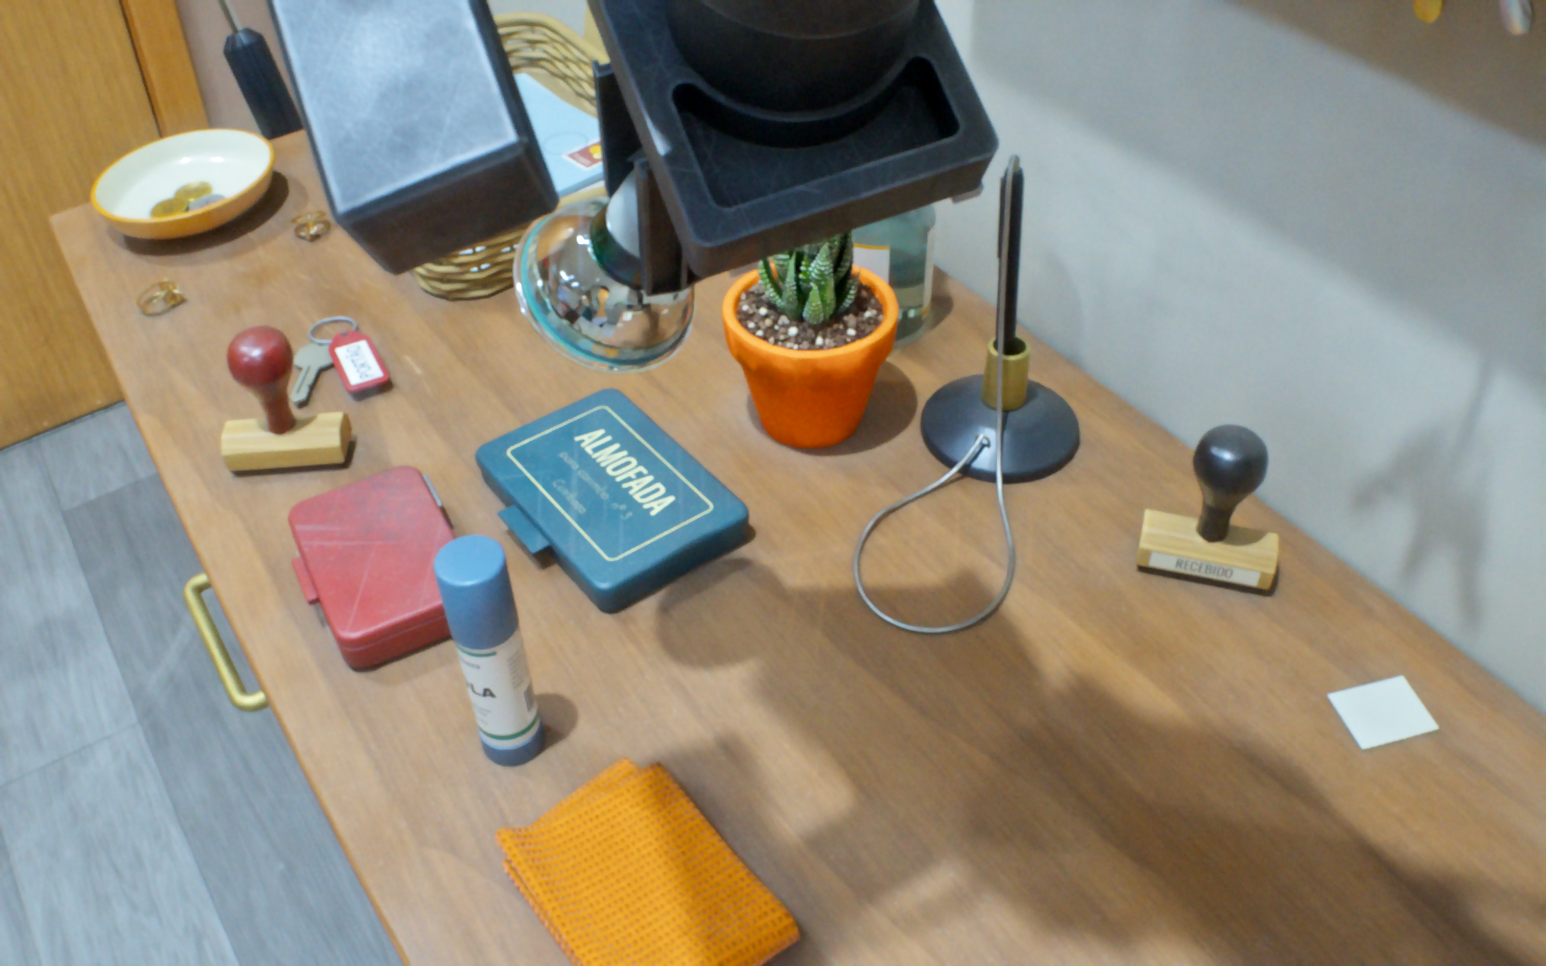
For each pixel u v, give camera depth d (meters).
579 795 0.478
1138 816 0.481
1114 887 0.459
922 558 0.578
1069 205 0.639
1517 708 0.512
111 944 1.310
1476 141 0.443
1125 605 0.557
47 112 1.659
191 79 1.736
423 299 0.728
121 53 1.675
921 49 0.294
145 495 1.816
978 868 0.466
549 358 0.686
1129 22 0.557
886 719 0.515
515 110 0.186
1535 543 0.488
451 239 0.203
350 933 1.326
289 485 0.618
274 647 0.544
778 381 0.588
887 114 0.305
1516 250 0.447
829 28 0.251
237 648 1.608
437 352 0.692
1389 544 0.552
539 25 0.909
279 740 1.506
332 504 0.575
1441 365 0.494
